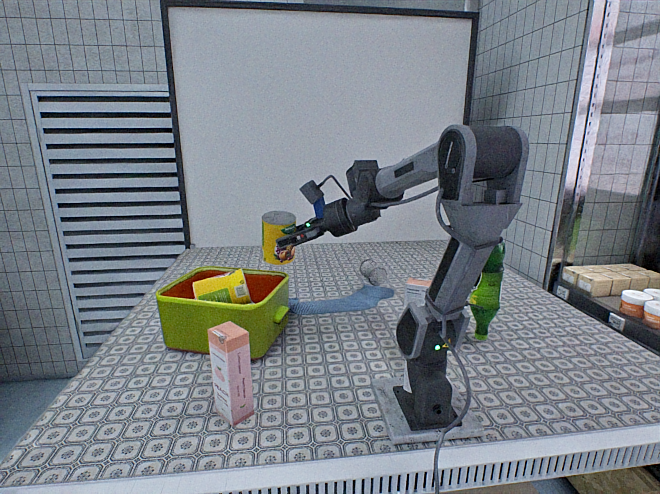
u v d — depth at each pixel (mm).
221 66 1372
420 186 1590
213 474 499
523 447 543
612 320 1148
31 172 1765
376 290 1091
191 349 765
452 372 717
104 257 1936
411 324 541
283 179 1512
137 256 1956
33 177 1772
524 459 525
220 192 1496
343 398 645
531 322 913
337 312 967
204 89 1386
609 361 750
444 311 497
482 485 529
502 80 1660
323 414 607
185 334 756
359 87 1451
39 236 1848
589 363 743
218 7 1313
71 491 471
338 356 770
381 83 1457
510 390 664
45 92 1682
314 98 1442
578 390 663
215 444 545
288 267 1306
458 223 441
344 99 1456
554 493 1390
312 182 790
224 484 485
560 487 1414
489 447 544
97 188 1846
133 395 649
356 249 1522
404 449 537
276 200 1532
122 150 1791
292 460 519
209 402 633
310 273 1248
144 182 1844
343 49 1406
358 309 979
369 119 1488
